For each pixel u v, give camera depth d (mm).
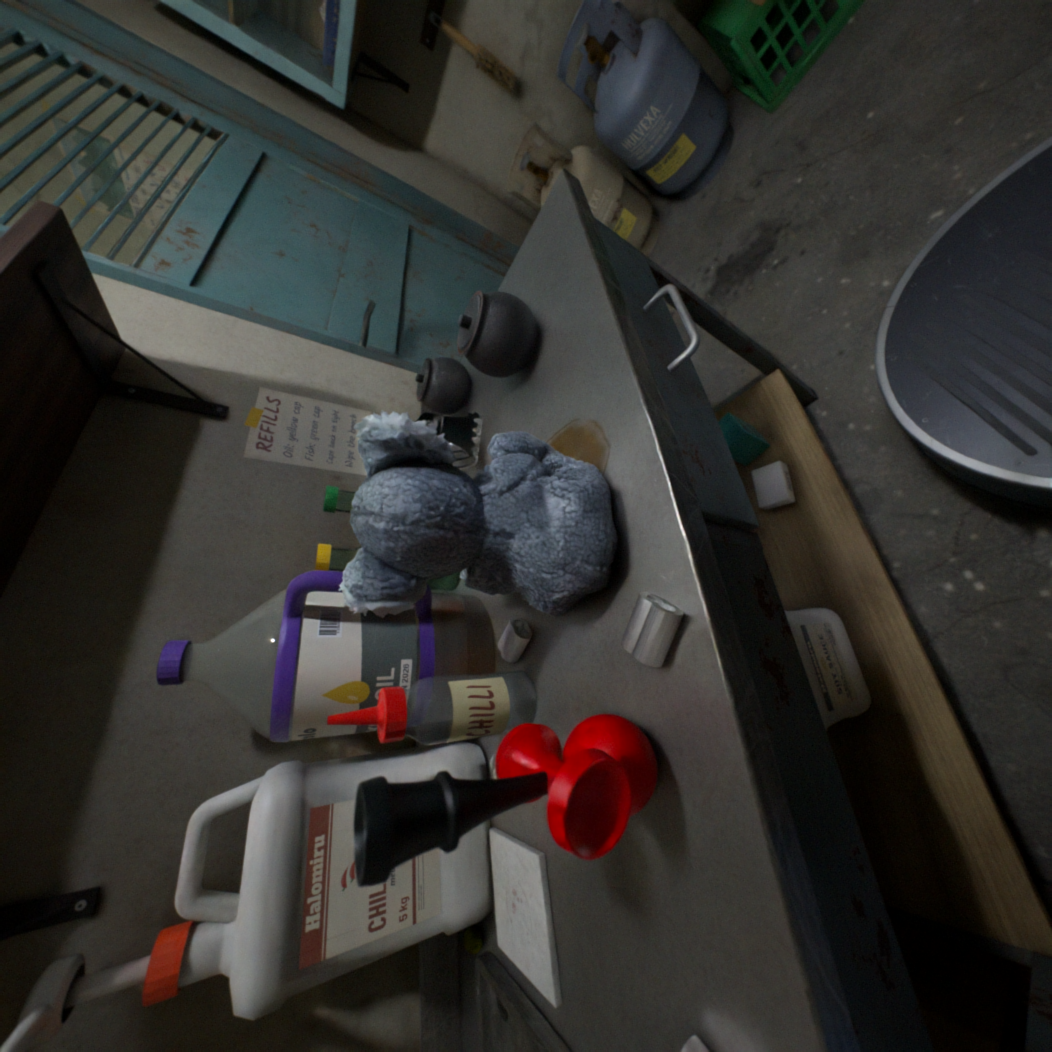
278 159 929
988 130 623
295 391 625
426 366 596
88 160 1133
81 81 976
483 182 1360
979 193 476
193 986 314
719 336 656
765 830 165
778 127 993
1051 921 380
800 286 906
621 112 1003
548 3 964
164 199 1266
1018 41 594
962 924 428
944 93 681
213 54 871
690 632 217
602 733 209
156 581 425
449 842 151
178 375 530
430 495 235
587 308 354
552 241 438
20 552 363
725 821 182
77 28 722
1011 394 437
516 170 1270
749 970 160
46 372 363
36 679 340
